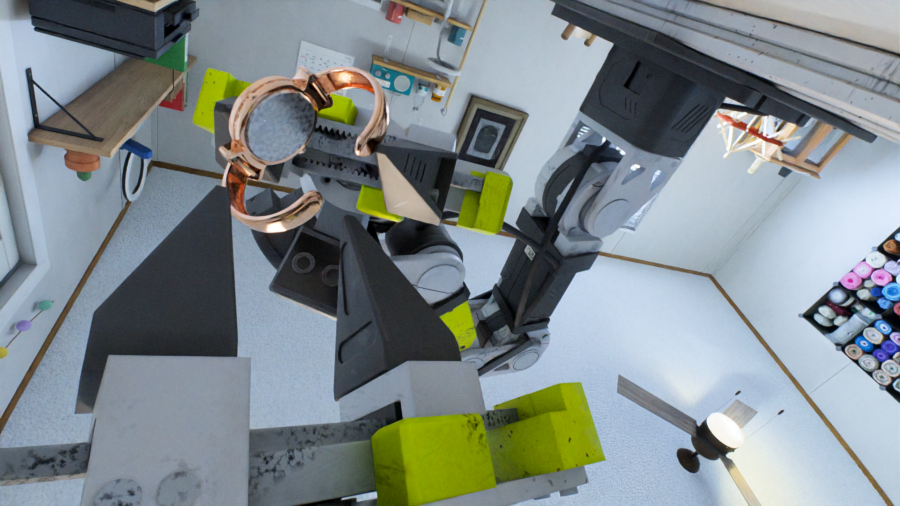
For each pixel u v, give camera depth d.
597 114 0.361
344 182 0.236
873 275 2.725
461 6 2.309
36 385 1.522
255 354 1.912
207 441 0.074
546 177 0.399
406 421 0.089
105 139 1.382
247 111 0.144
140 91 1.708
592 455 0.124
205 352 0.090
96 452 0.065
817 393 3.214
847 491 2.701
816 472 2.720
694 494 2.249
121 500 0.064
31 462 0.070
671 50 0.234
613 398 2.530
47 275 1.540
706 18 0.220
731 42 0.205
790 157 3.014
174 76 1.923
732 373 3.154
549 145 2.939
